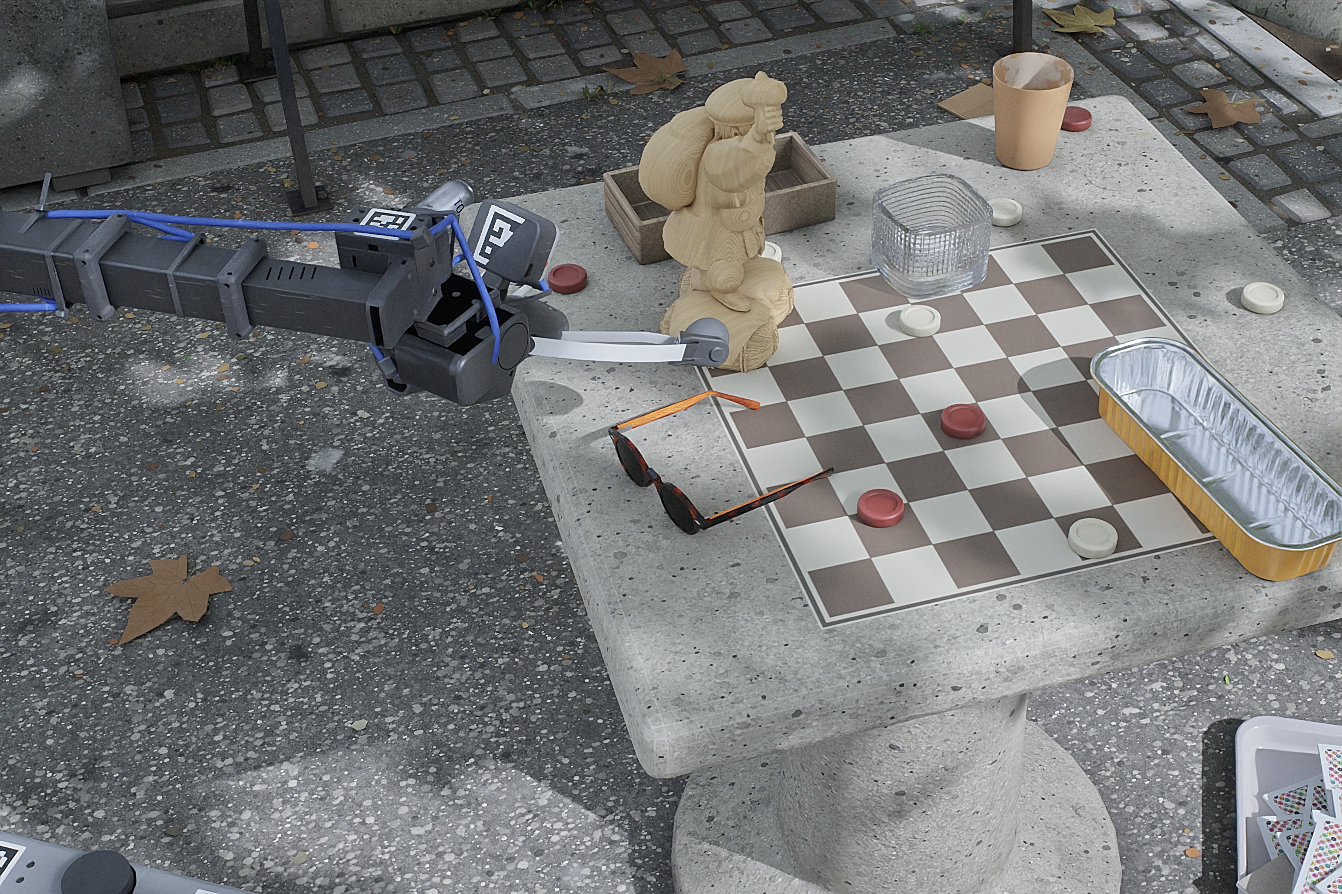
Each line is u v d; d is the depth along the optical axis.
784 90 1.354
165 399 2.732
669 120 3.342
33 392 2.754
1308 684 2.226
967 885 1.869
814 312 1.596
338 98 3.443
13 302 2.942
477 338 1.129
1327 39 3.514
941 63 3.483
